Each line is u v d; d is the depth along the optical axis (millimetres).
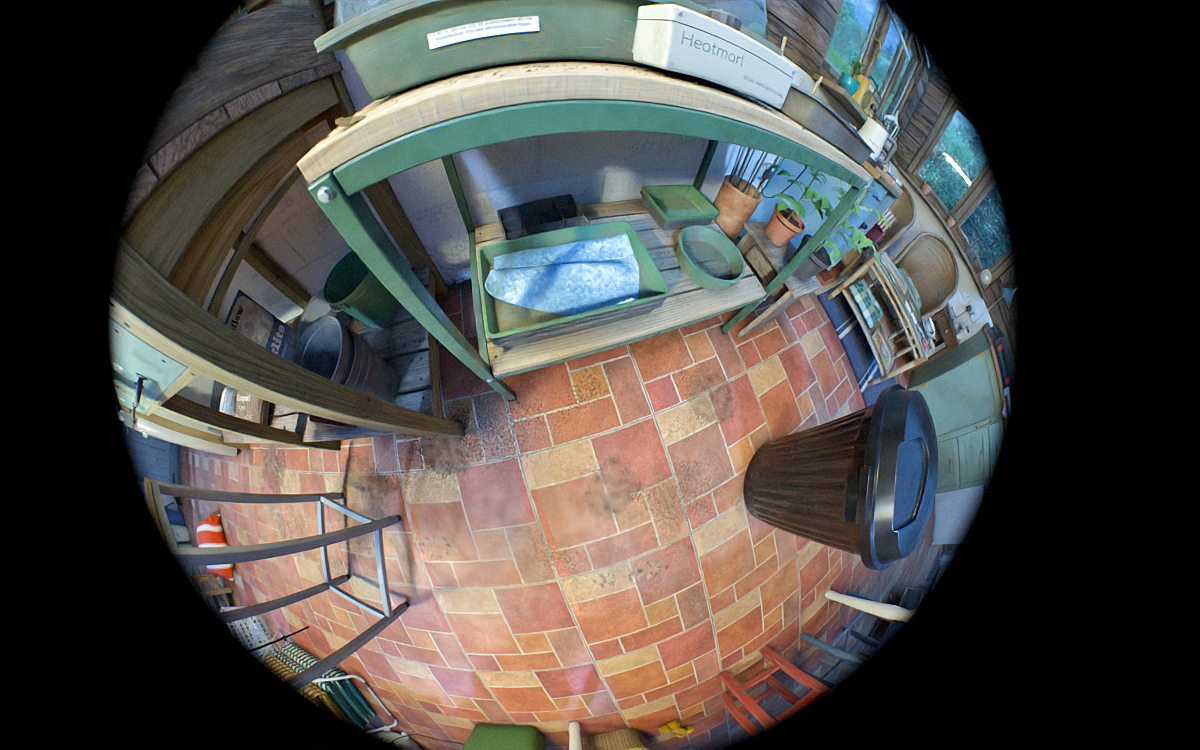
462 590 450
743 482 608
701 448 682
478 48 111
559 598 456
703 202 718
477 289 628
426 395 576
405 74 108
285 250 477
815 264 481
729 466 643
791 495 369
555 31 111
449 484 633
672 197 767
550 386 792
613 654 314
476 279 643
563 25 106
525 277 531
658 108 126
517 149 570
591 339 542
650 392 779
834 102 353
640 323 560
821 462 319
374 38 65
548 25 104
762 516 468
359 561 430
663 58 104
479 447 696
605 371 815
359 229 141
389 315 661
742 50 84
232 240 111
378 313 614
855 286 792
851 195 247
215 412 167
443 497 610
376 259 172
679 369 814
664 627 363
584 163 664
